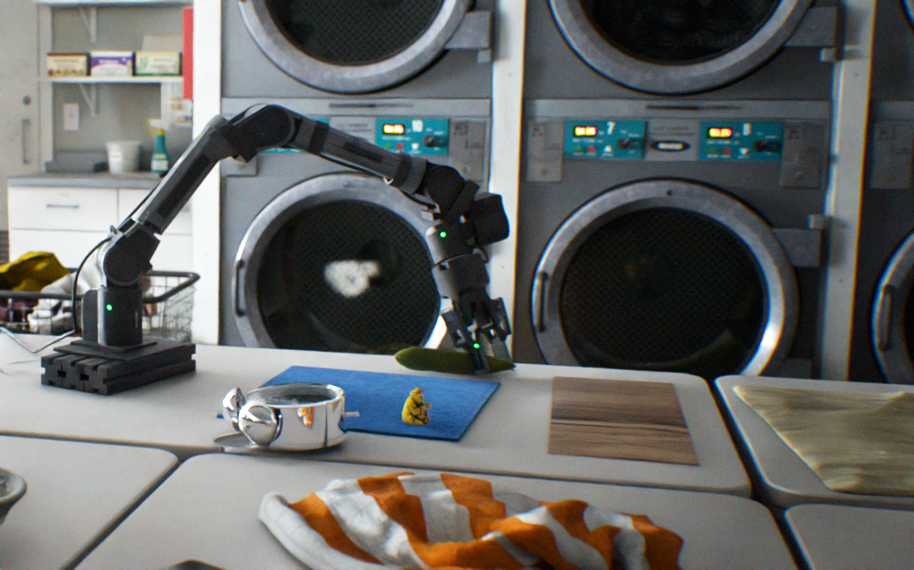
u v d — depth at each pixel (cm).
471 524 119.7
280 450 154.3
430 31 423.4
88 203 537.1
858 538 126.2
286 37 437.7
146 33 567.5
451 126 427.7
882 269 398.0
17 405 178.1
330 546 121.3
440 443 159.5
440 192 195.8
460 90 426.6
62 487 141.8
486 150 425.7
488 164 426.2
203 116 450.7
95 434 163.4
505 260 427.0
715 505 136.1
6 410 175.4
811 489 141.5
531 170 422.4
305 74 434.7
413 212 430.4
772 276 403.4
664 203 409.9
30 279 420.5
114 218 534.8
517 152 421.5
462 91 426.4
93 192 535.9
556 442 158.9
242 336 458.3
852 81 391.6
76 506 135.4
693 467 149.6
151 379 191.4
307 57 436.2
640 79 405.5
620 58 407.6
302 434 153.5
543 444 159.1
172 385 190.1
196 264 458.4
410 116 431.4
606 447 156.8
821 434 161.3
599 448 156.3
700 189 404.9
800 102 397.5
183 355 197.3
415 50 424.6
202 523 130.2
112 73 563.1
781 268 401.1
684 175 410.7
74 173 569.5
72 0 556.2
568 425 166.9
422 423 165.6
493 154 425.7
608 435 162.1
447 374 197.7
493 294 429.5
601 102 413.7
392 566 111.8
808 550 123.0
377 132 434.5
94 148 591.6
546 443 159.6
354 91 431.9
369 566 111.8
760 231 401.5
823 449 154.7
